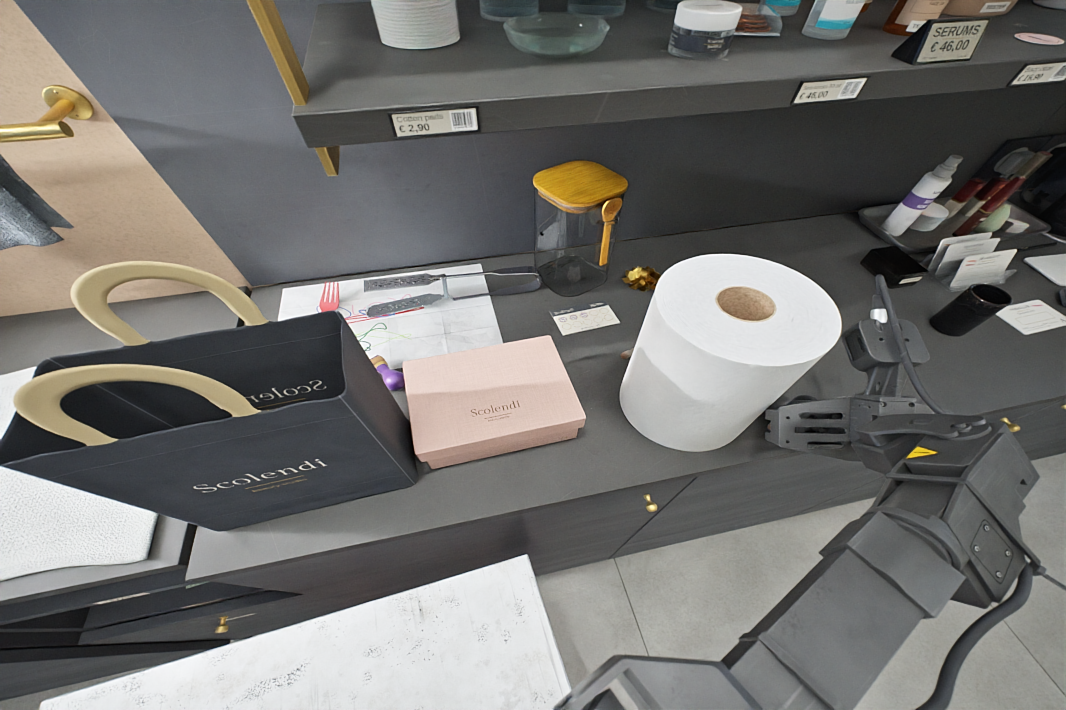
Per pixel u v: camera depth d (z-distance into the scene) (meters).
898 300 0.663
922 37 0.297
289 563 0.444
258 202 0.558
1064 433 0.912
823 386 0.558
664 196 0.692
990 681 1.046
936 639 1.100
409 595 0.468
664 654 1.076
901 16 0.346
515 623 0.452
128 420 0.367
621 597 1.156
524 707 0.409
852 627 0.203
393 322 0.625
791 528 1.274
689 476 0.488
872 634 0.202
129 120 0.453
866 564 0.223
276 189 0.549
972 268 0.663
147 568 0.415
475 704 0.410
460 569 0.731
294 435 0.316
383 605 0.462
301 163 0.528
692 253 0.735
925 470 0.273
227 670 0.425
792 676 0.188
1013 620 1.128
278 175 0.534
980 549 0.233
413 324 0.623
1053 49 0.333
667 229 0.756
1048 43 0.340
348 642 0.441
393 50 0.320
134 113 0.449
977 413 0.534
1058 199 0.768
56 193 0.515
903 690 1.034
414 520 0.445
